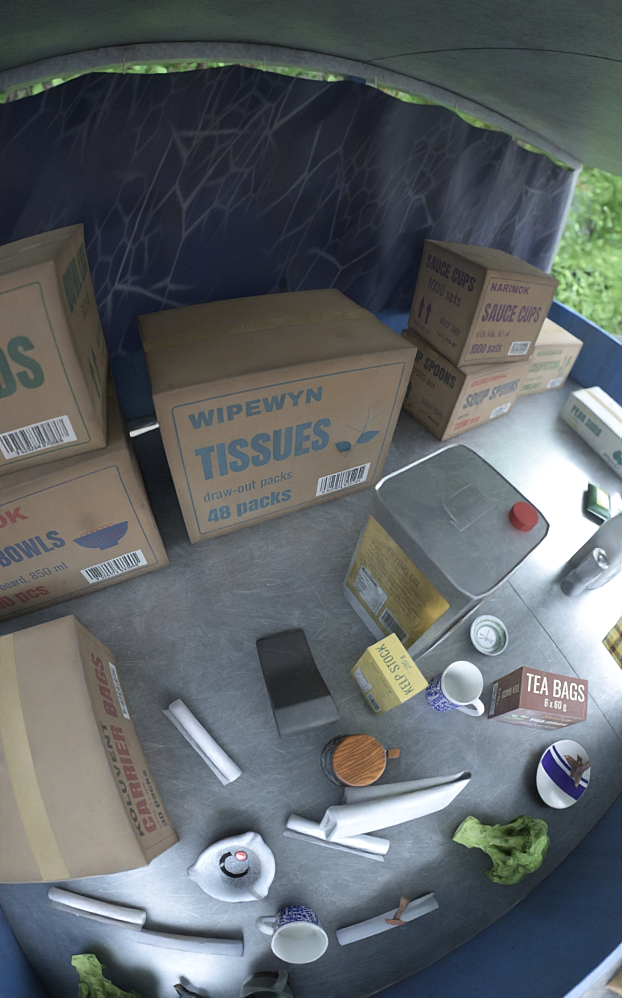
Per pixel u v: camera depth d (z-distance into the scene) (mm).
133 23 310
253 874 383
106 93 473
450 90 706
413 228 1058
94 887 328
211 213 796
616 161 729
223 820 465
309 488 886
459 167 919
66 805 317
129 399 1096
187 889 363
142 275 832
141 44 416
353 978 235
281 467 789
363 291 1151
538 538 508
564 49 229
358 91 666
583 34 160
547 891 288
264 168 750
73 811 313
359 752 472
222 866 393
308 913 328
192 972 231
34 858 246
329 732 589
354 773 449
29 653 459
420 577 519
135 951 245
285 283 1014
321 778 529
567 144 844
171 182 691
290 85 605
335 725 599
